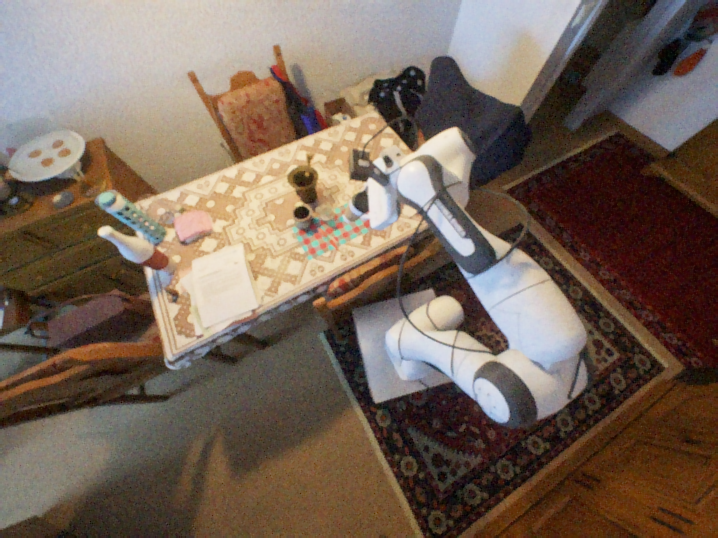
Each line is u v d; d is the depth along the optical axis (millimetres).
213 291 955
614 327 1643
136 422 1465
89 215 1155
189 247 1070
